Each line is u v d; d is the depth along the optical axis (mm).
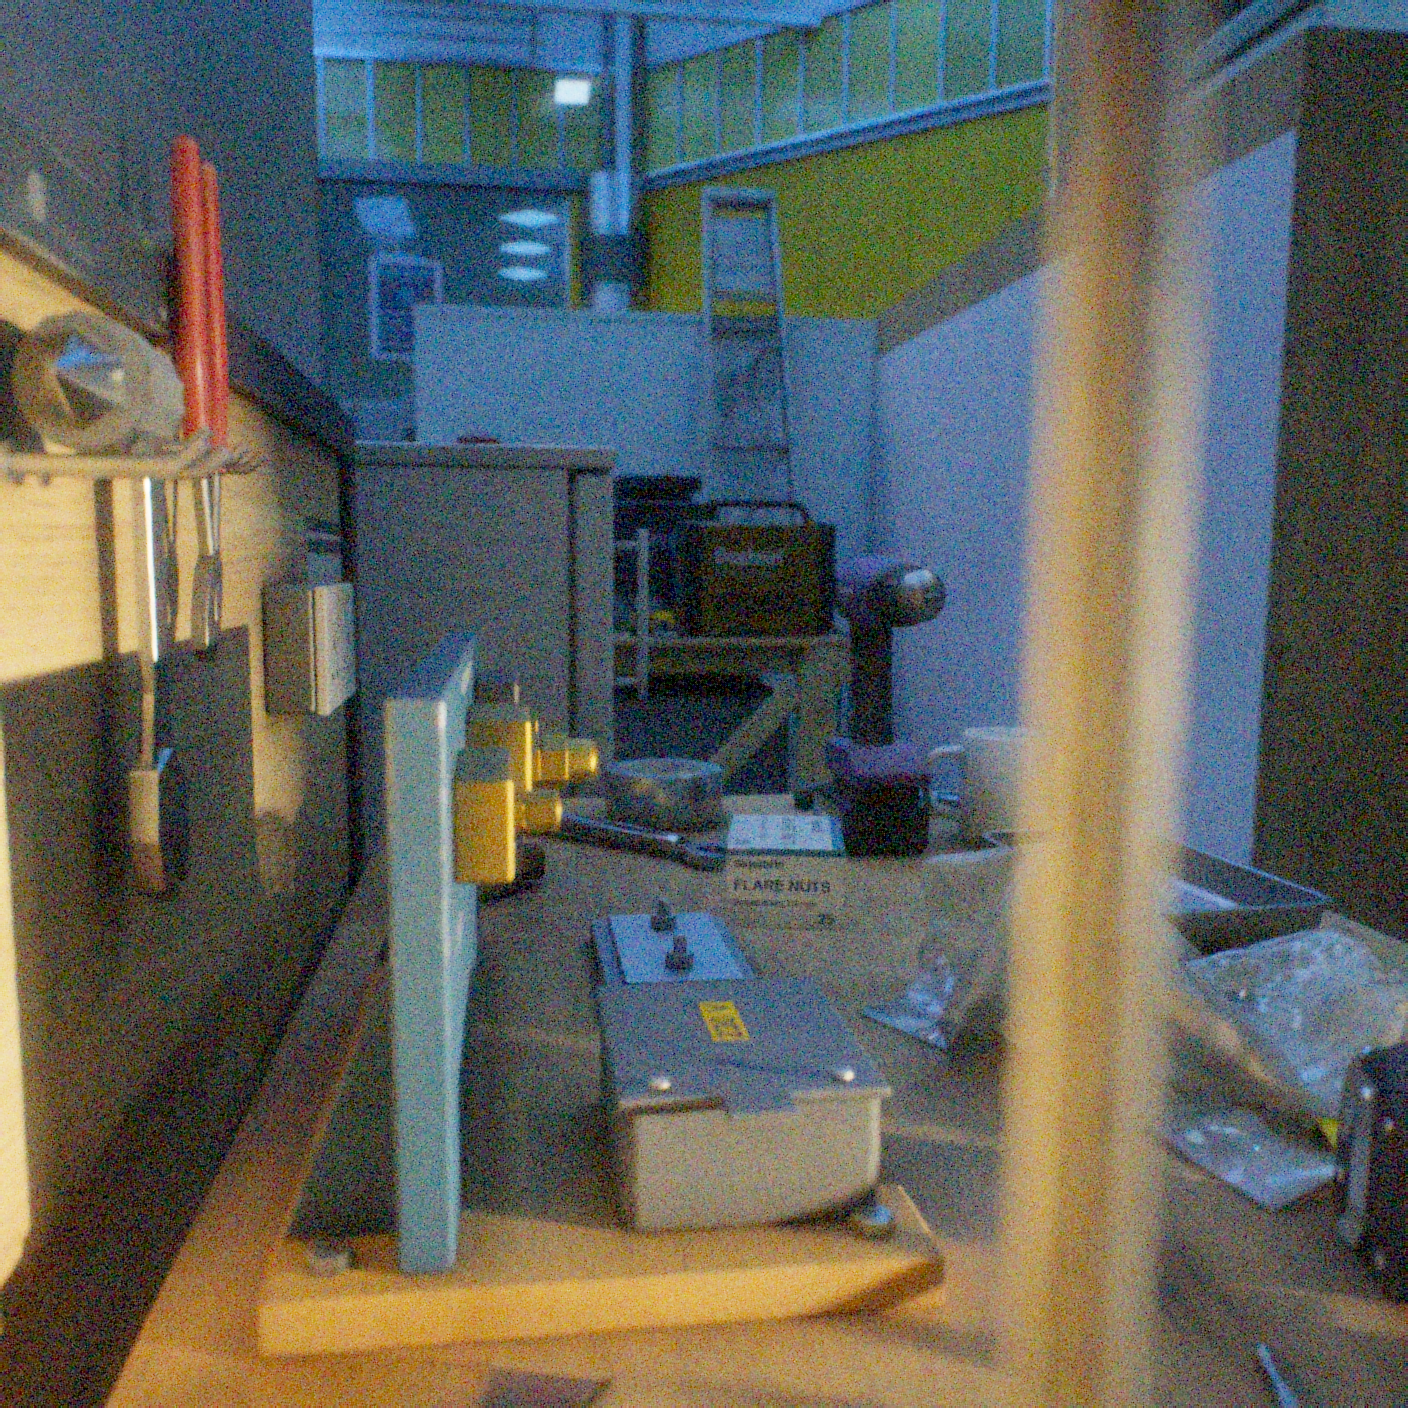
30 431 435
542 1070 555
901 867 1008
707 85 15388
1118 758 81
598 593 1437
